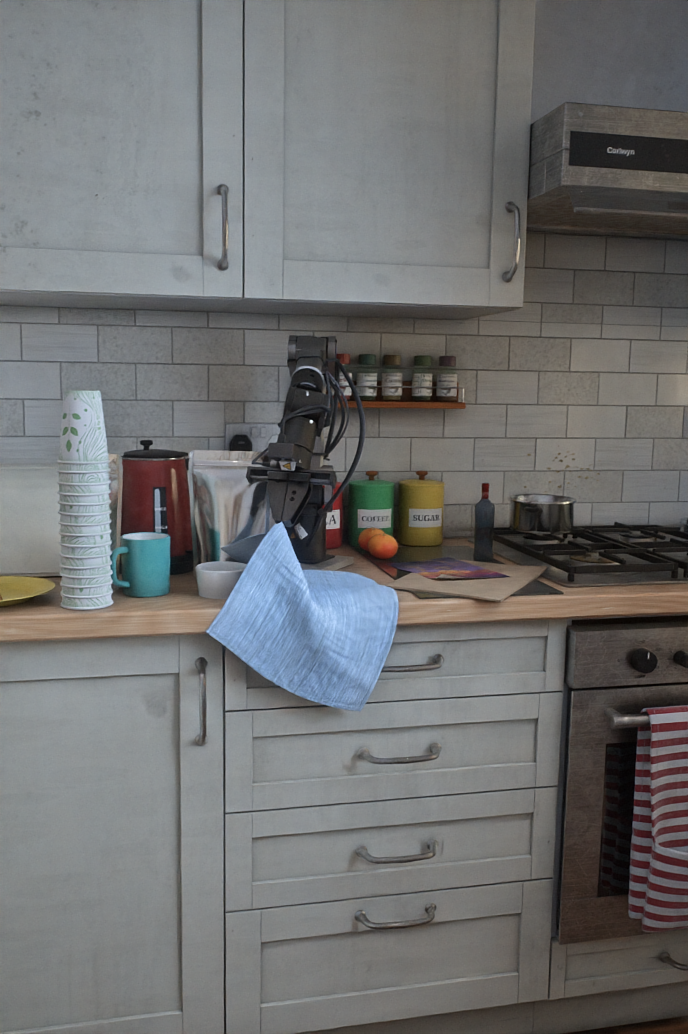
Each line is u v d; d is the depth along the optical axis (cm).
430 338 209.1
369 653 150.0
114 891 152.8
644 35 210.2
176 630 144.0
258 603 146.3
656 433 224.3
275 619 146.7
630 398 221.6
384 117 168.8
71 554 142.1
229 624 145.3
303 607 145.6
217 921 156.6
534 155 172.9
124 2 156.9
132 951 155.0
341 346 205.0
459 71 170.5
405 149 170.4
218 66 160.8
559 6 205.2
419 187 172.0
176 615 143.6
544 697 163.7
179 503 171.3
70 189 159.3
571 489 221.7
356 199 169.8
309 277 169.2
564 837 165.8
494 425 215.2
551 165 166.0
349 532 203.5
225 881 155.9
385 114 168.8
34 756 146.9
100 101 158.3
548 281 213.1
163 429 199.4
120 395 196.5
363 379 201.7
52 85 156.4
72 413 139.7
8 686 144.5
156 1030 157.0
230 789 153.7
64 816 149.3
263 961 160.3
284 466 152.6
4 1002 151.5
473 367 212.2
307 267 168.9
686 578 171.1
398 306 178.4
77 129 158.1
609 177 164.0
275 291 168.3
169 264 163.7
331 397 171.9
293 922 159.6
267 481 156.1
